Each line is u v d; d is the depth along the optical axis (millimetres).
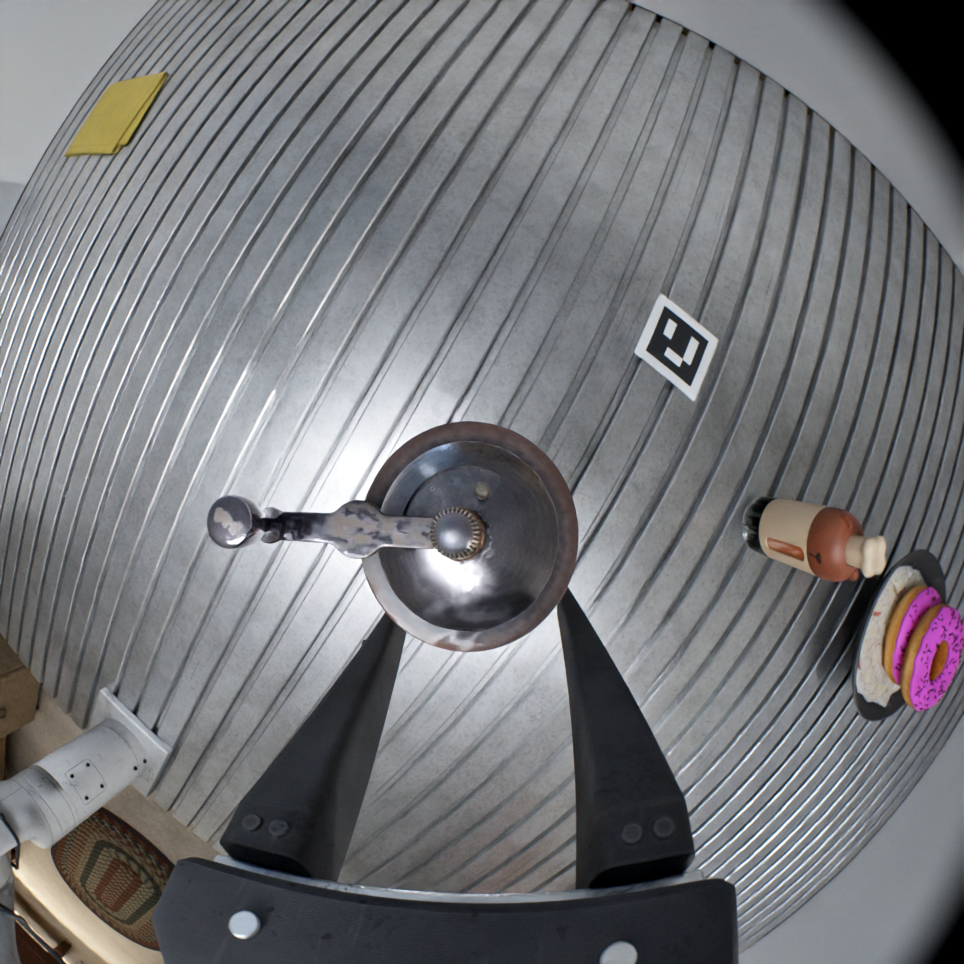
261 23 318
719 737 282
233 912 57
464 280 323
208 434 427
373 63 295
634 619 313
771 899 234
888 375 152
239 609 444
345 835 91
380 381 365
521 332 315
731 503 272
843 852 181
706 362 254
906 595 139
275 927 53
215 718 480
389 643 138
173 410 438
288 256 372
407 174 324
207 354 416
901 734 153
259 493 417
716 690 288
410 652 401
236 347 404
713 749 285
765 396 233
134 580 490
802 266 180
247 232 381
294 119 340
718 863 278
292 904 57
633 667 320
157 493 463
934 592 109
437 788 400
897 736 159
